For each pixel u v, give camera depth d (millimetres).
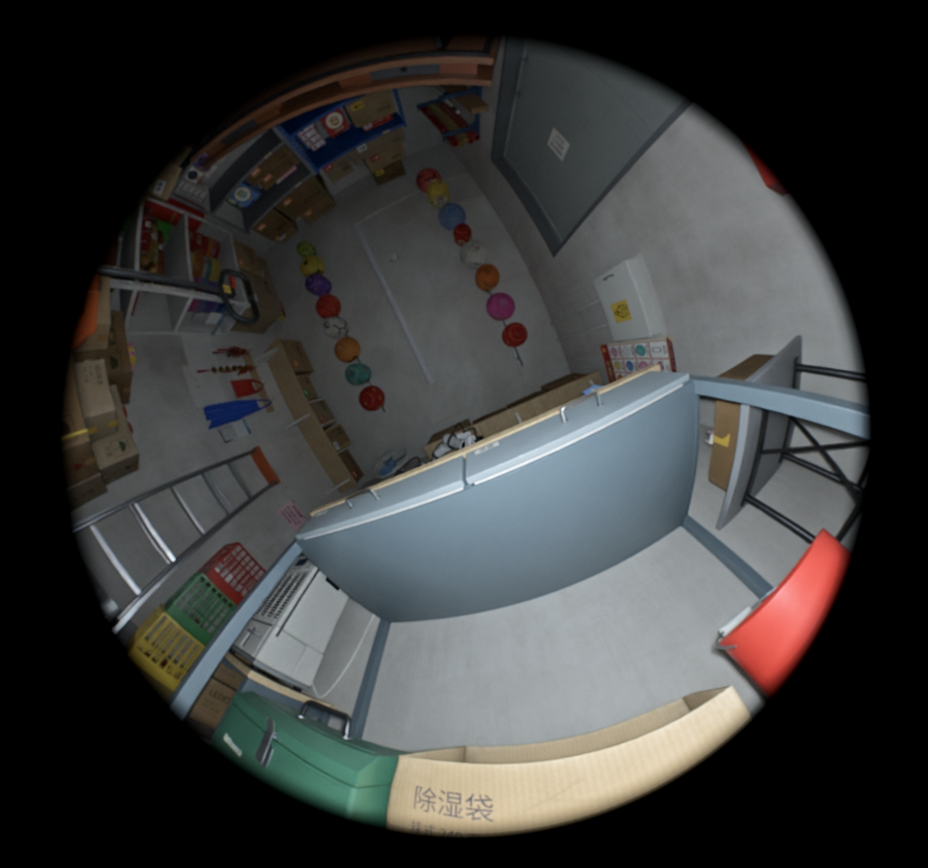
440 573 453
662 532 432
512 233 1614
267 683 187
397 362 2176
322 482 1969
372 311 1980
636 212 488
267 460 1398
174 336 642
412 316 2012
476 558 432
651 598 339
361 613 684
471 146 970
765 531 217
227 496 932
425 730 223
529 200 1113
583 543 424
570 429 357
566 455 346
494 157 933
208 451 880
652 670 188
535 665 335
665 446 341
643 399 320
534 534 407
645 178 321
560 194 874
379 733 210
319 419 1929
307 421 1881
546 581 473
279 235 1277
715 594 226
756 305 254
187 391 771
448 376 2229
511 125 590
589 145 411
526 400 1732
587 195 712
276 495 1364
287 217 1154
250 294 623
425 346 2122
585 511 389
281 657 300
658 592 340
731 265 269
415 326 2049
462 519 391
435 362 2180
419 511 386
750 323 308
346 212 1513
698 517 426
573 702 212
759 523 247
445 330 2067
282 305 1706
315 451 1994
